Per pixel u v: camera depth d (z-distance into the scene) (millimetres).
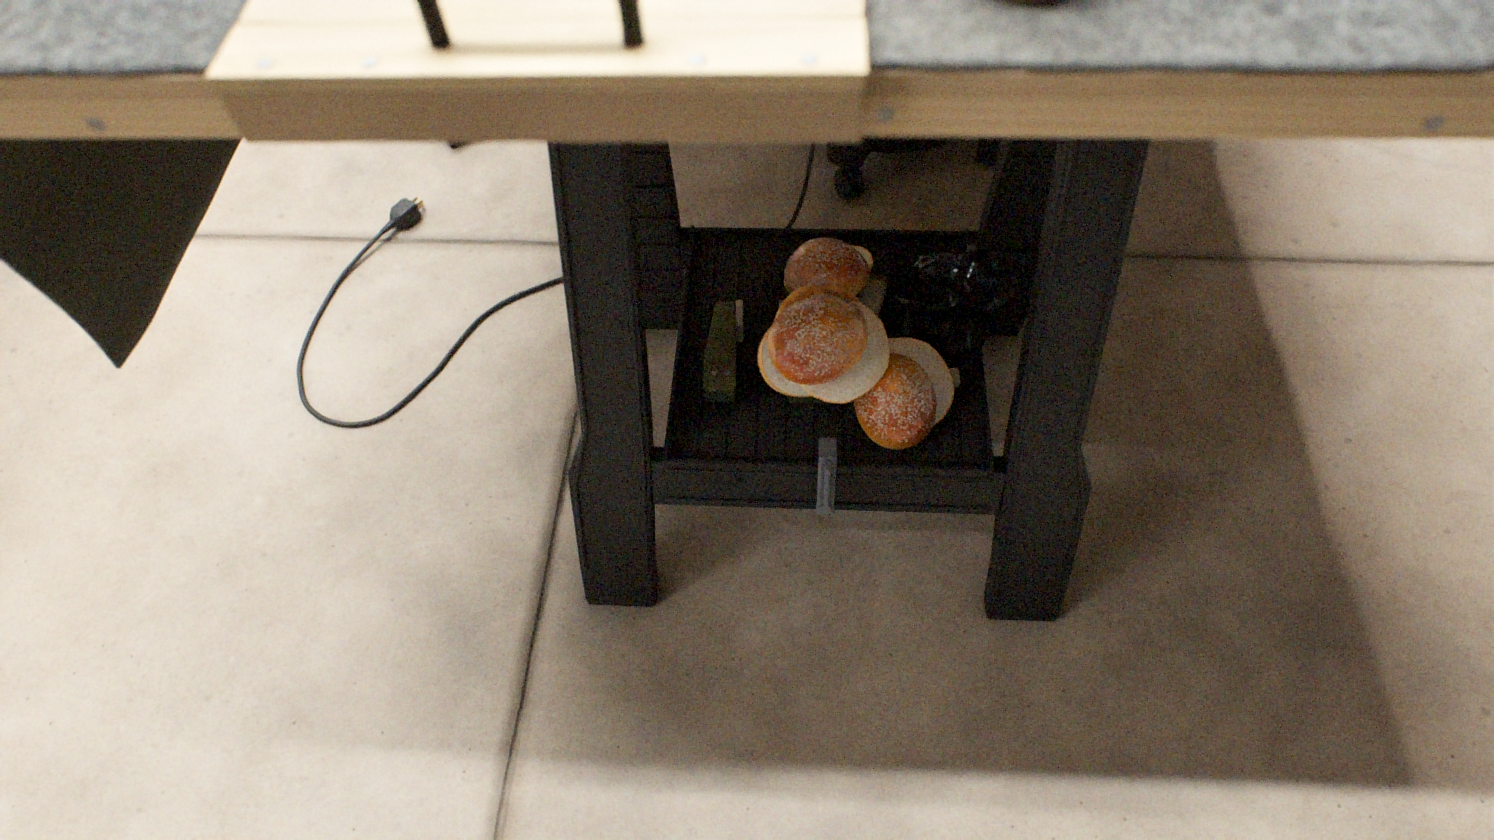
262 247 1510
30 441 1314
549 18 443
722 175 1559
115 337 699
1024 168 980
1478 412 1246
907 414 934
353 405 1327
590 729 1061
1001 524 1006
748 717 1062
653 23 437
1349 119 440
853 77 414
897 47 435
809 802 1008
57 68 454
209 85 456
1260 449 1228
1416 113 436
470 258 1477
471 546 1196
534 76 421
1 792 1046
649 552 1073
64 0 486
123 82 457
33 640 1147
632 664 1101
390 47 435
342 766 1048
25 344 1415
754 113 432
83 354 1400
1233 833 973
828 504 955
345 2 458
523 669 1103
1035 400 890
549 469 1255
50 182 655
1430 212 1452
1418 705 1037
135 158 729
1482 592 1107
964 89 437
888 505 997
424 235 1510
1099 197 749
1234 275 1396
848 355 898
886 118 454
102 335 687
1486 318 1333
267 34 446
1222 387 1285
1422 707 1036
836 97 423
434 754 1052
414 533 1209
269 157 1633
